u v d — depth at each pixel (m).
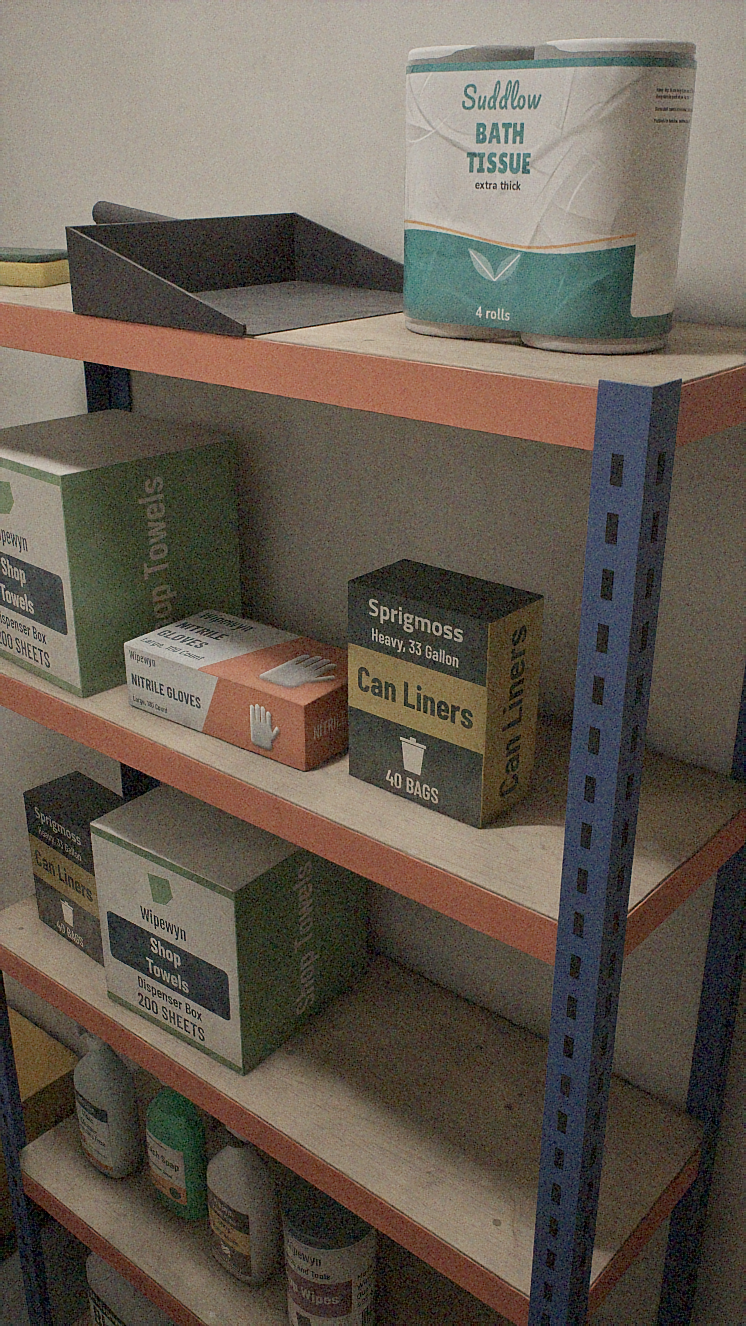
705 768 1.141
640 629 0.801
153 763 1.193
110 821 1.349
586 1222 1.017
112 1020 1.408
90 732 1.249
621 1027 1.307
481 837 1.021
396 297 1.141
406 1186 1.184
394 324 0.993
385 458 1.277
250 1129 1.284
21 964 1.513
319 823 1.057
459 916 0.979
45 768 1.923
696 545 1.077
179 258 1.130
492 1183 1.188
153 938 1.342
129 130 1.372
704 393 0.790
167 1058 1.351
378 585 1.032
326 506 1.353
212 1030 1.329
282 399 1.347
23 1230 1.767
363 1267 1.408
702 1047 1.238
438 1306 1.515
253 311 1.044
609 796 0.842
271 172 1.258
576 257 0.832
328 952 1.398
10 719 1.947
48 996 1.492
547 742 1.181
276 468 1.386
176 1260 1.575
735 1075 1.228
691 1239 1.287
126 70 1.347
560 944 0.914
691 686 1.124
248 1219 1.490
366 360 0.866
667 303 0.860
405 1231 1.160
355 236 1.214
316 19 1.165
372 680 1.060
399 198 1.167
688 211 0.990
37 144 1.481
